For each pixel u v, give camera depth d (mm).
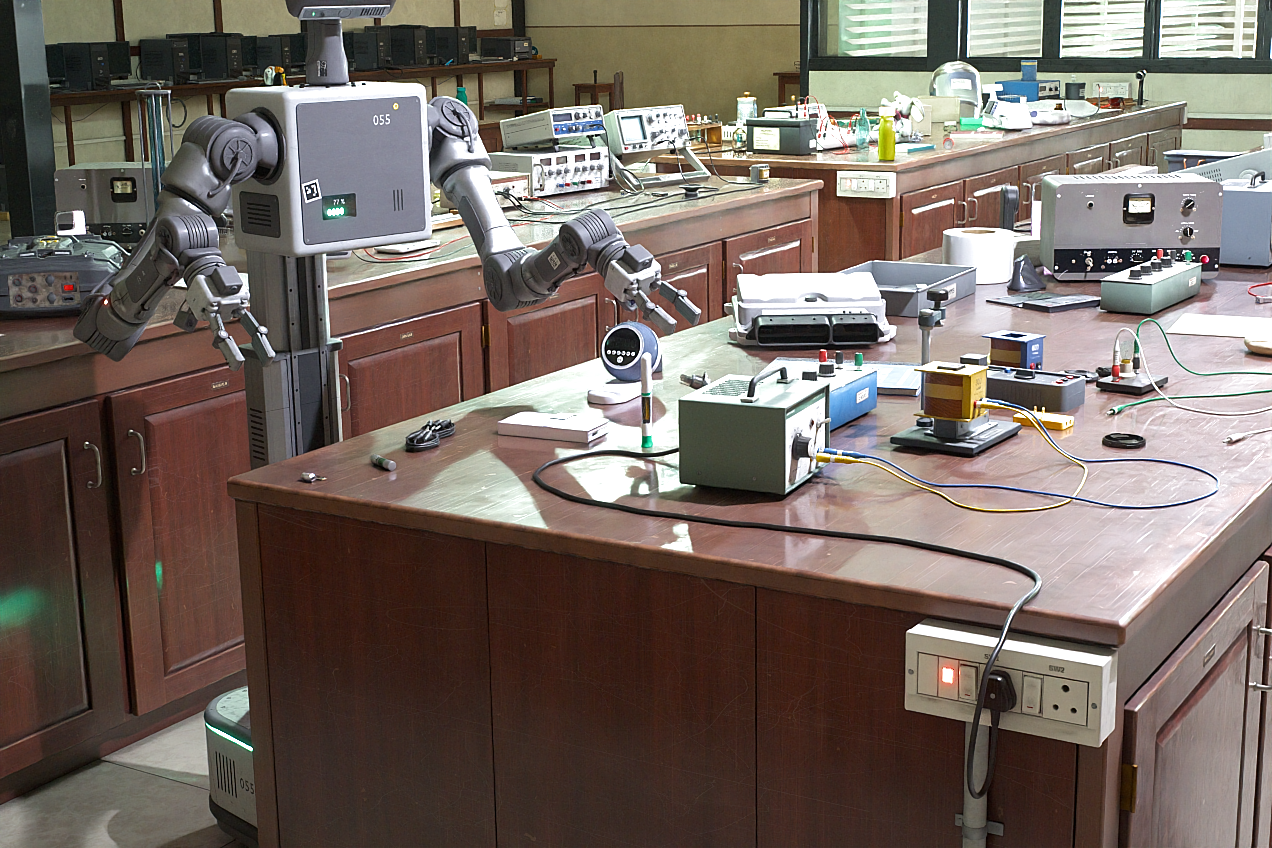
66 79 14005
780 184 6173
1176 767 2158
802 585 2081
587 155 6028
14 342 3566
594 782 2312
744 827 2206
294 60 16134
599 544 2218
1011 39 14529
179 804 3602
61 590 3602
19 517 3495
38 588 3552
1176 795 2172
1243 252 4184
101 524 3674
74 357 3588
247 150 2945
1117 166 9106
